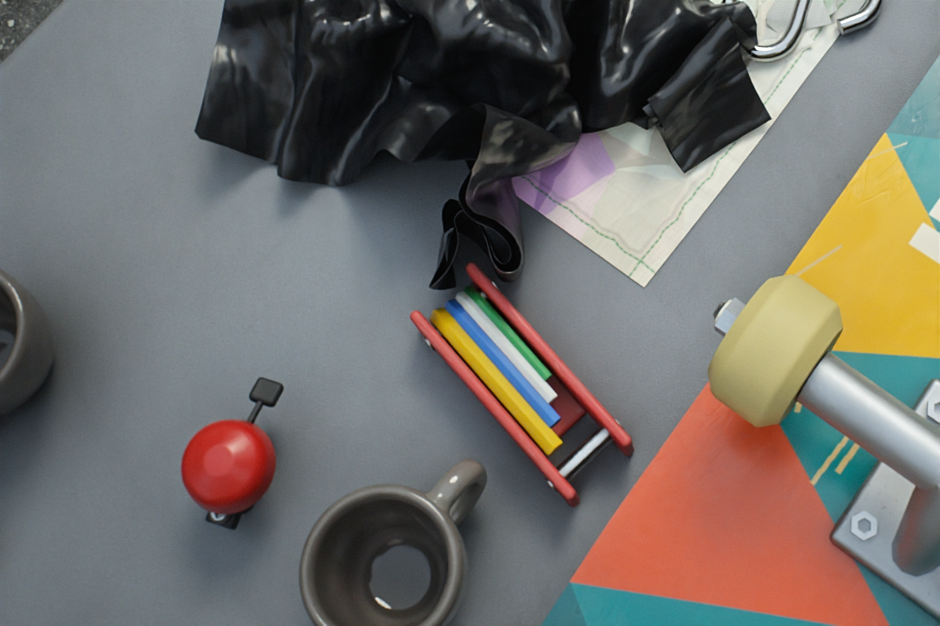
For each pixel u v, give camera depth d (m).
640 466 0.662
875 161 0.657
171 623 0.641
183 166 0.714
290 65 0.708
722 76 0.700
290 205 0.707
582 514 0.655
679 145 0.703
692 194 0.706
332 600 0.606
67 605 0.644
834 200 0.705
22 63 0.734
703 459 0.611
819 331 0.549
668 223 0.701
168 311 0.689
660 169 0.711
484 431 0.668
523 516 0.655
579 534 0.652
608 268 0.695
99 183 0.712
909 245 0.641
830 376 0.556
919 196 0.650
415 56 0.682
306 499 0.659
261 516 0.656
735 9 0.709
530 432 0.643
